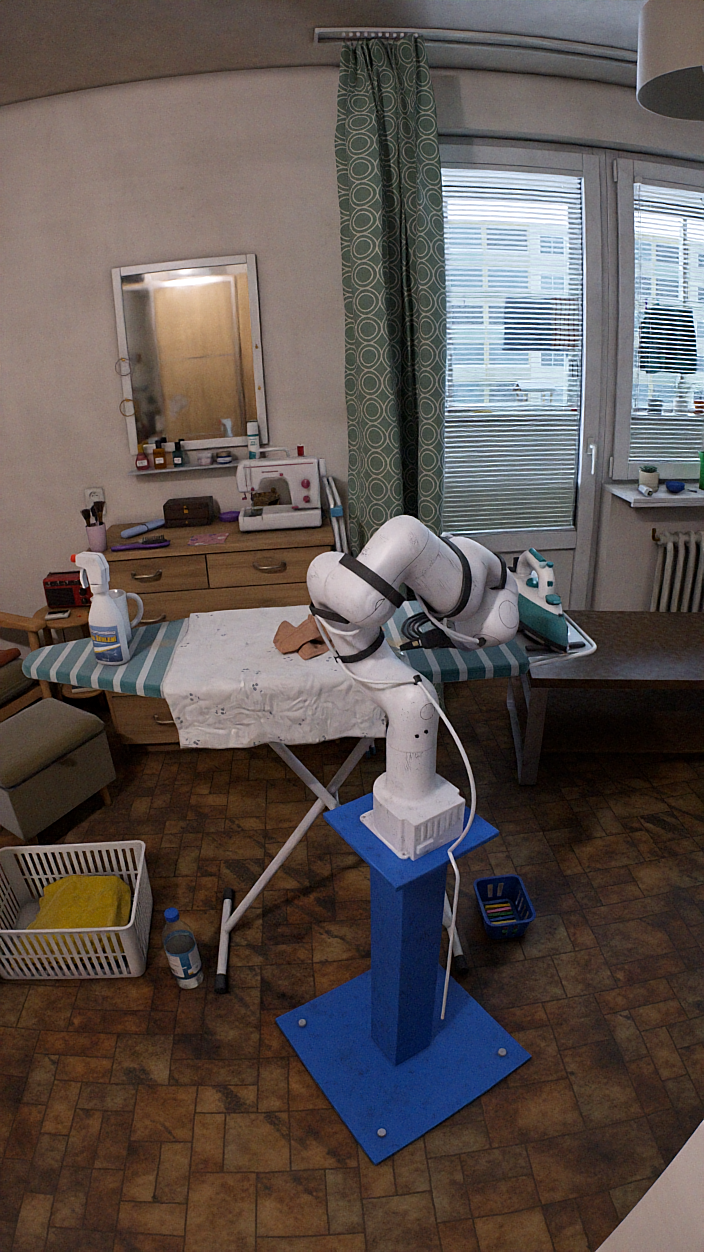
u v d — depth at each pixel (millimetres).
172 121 2033
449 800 995
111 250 2209
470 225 2315
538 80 2005
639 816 1982
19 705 2356
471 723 2616
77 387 2399
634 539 2744
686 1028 1243
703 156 2118
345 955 1586
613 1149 1010
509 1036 1300
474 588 904
